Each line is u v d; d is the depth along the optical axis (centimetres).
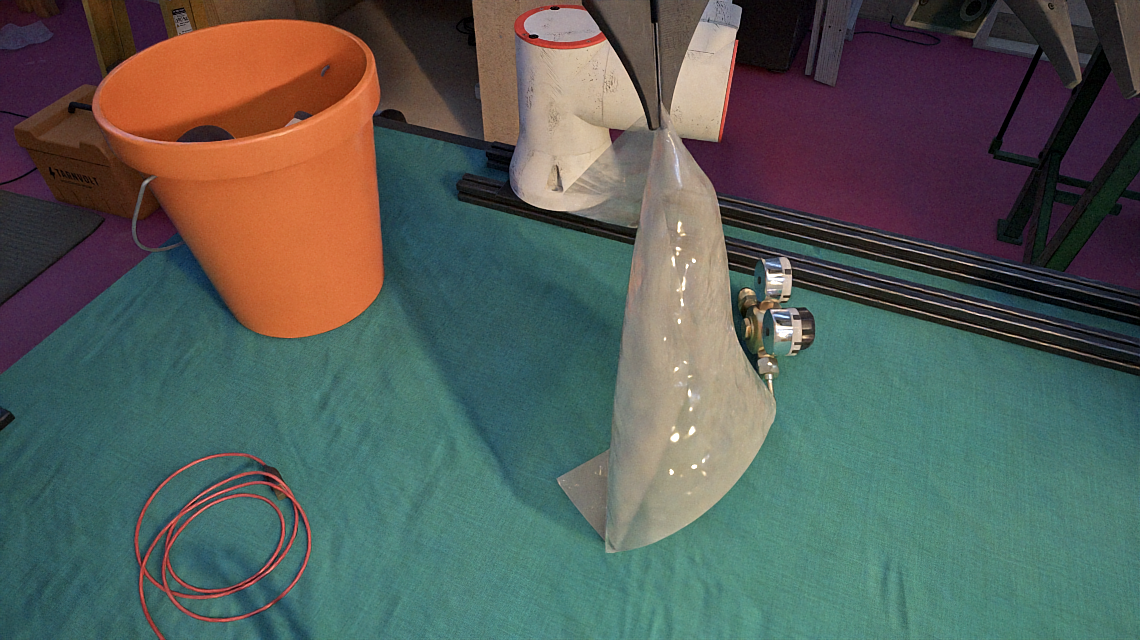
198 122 80.1
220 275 75.1
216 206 66.2
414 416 75.0
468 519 66.7
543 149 89.8
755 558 64.0
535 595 61.6
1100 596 61.3
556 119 86.2
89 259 202.6
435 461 71.1
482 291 88.3
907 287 84.7
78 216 215.4
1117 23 43.0
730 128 251.9
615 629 59.6
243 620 60.0
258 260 72.0
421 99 249.3
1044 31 41.8
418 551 64.5
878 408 75.7
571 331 83.6
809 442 72.7
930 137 248.3
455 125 237.1
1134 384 78.0
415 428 73.9
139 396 76.8
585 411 75.5
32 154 209.5
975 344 82.2
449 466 70.7
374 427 74.0
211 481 69.5
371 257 81.9
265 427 74.0
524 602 61.2
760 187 227.0
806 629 59.6
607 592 61.8
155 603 61.0
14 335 181.8
